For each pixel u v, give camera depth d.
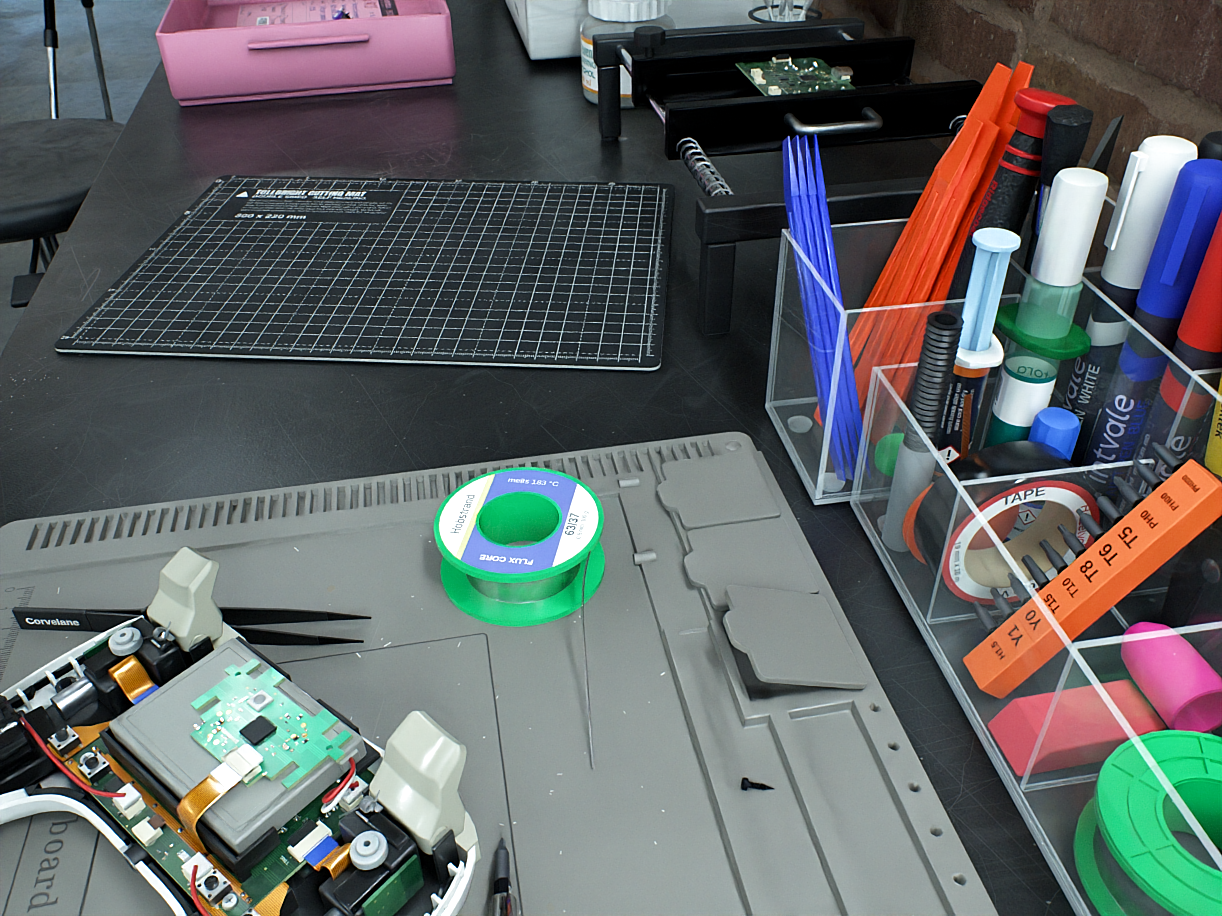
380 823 0.260
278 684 0.292
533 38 0.853
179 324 0.523
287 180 0.671
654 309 0.529
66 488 0.423
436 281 0.556
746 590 0.341
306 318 0.526
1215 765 0.277
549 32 0.852
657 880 0.279
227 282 0.558
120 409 0.469
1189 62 0.647
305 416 0.462
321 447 0.444
